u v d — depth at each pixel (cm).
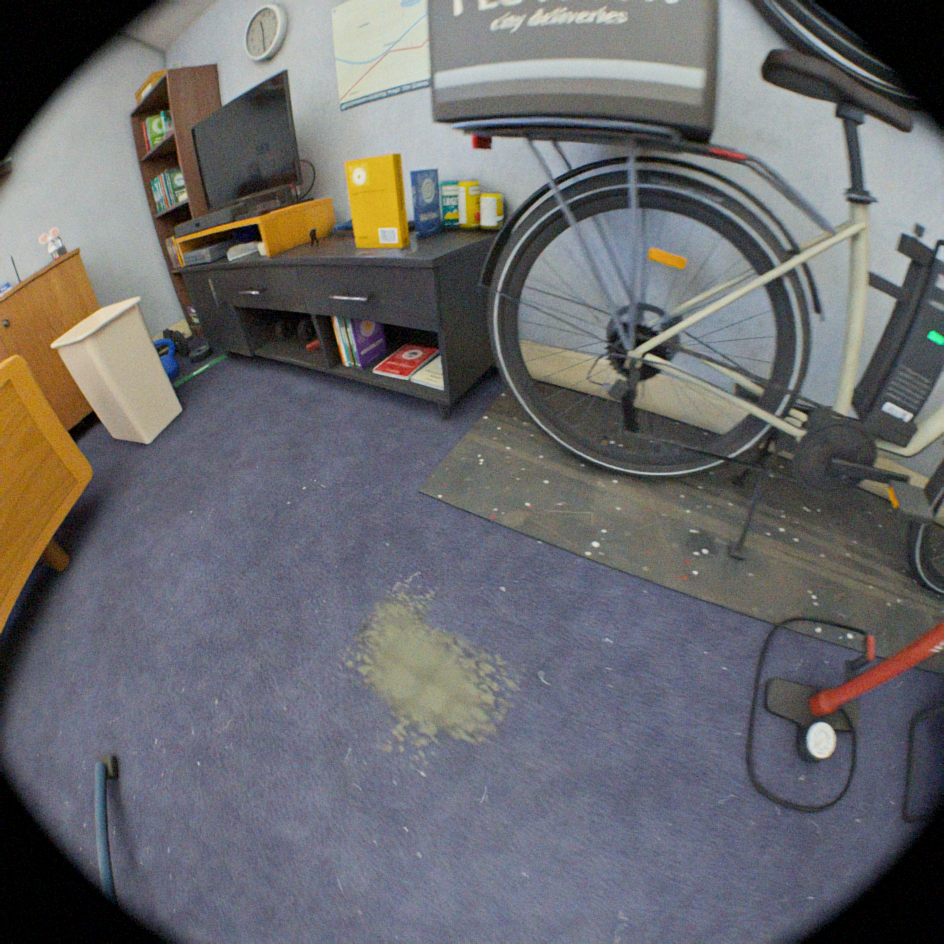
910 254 30.2
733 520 82.7
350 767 49.0
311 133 98.6
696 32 20.2
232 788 43.1
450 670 61.9
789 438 63.9
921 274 30.2
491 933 29.3
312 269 90.2
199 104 88.5
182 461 104.1
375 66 74.5
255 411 122.1
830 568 69.7
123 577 71.8
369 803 44.9
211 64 79.3
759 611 65.1
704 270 81.3
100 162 88.5
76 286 92.4
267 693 57.0
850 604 62.0
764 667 56.8
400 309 86.5
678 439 104.9
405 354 120.2
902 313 36.9
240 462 102.8
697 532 80.9
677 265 57.7
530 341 122.0
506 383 91.1
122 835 28.9
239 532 84.0
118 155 95.2
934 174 28.7
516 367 87.6
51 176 67.9
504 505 88.9
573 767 49.1
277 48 73.2
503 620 68.9
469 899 33.8
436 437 108.0
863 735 40.8
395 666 62.4
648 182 48.3
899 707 41.5
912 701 40.9
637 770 47.5
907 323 36.3
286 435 111.2
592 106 32.7
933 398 59.8
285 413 120.0
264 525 85.7
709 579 71.9
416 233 90.0
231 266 103.7
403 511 88.7
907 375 40.1
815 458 58.1
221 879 29.9
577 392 123.5
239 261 100.4
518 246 66.8
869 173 41.4
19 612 56.9
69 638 56.5
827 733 41.6
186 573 74.6
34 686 43.9
